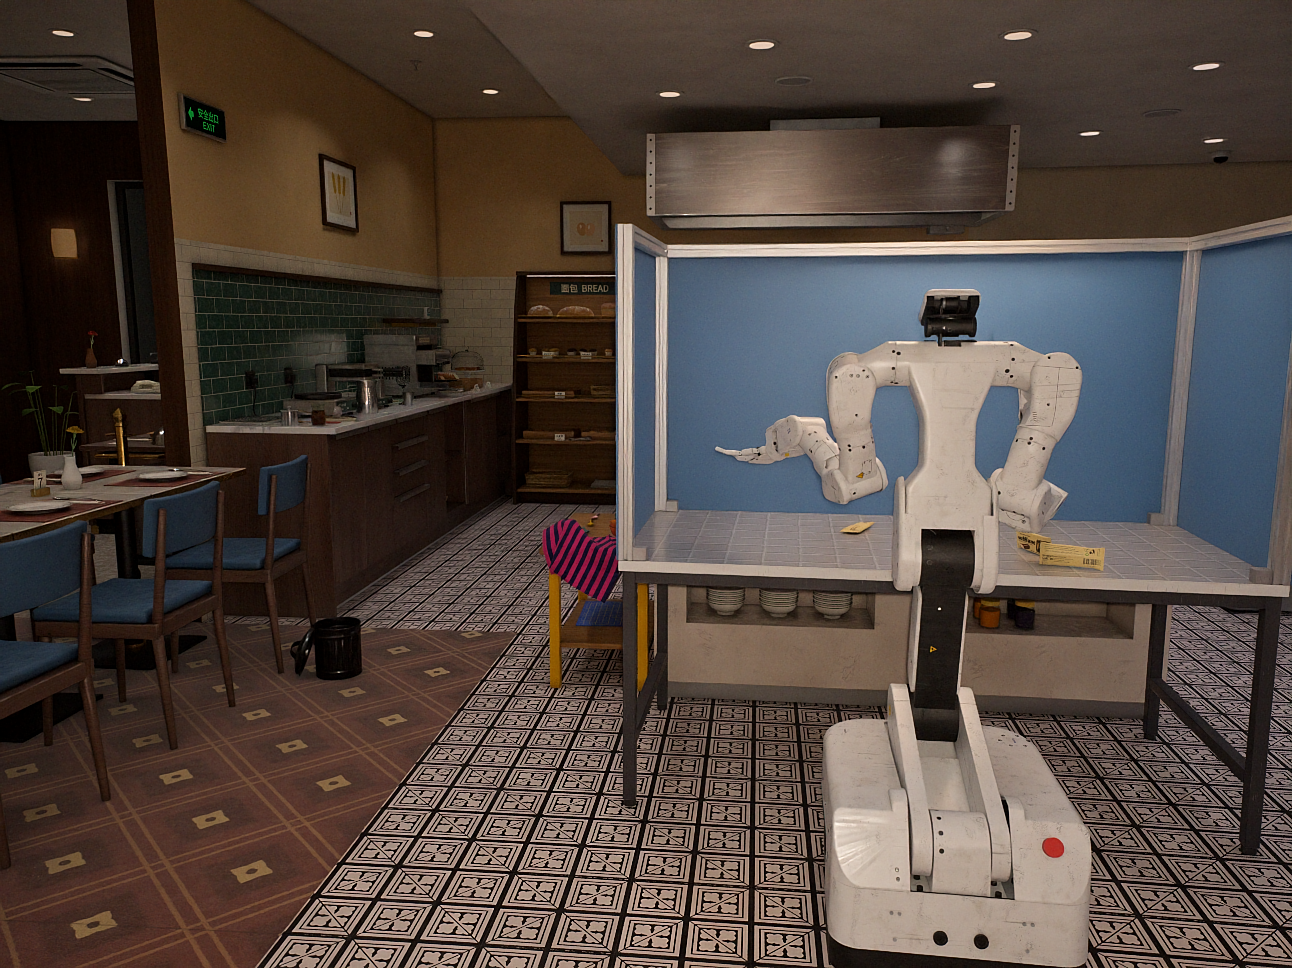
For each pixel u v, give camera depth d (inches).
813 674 146.85
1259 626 105.02
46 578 108.20
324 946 91.32
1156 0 144.37
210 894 99.66
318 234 234.35
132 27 172.76
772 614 151.04
